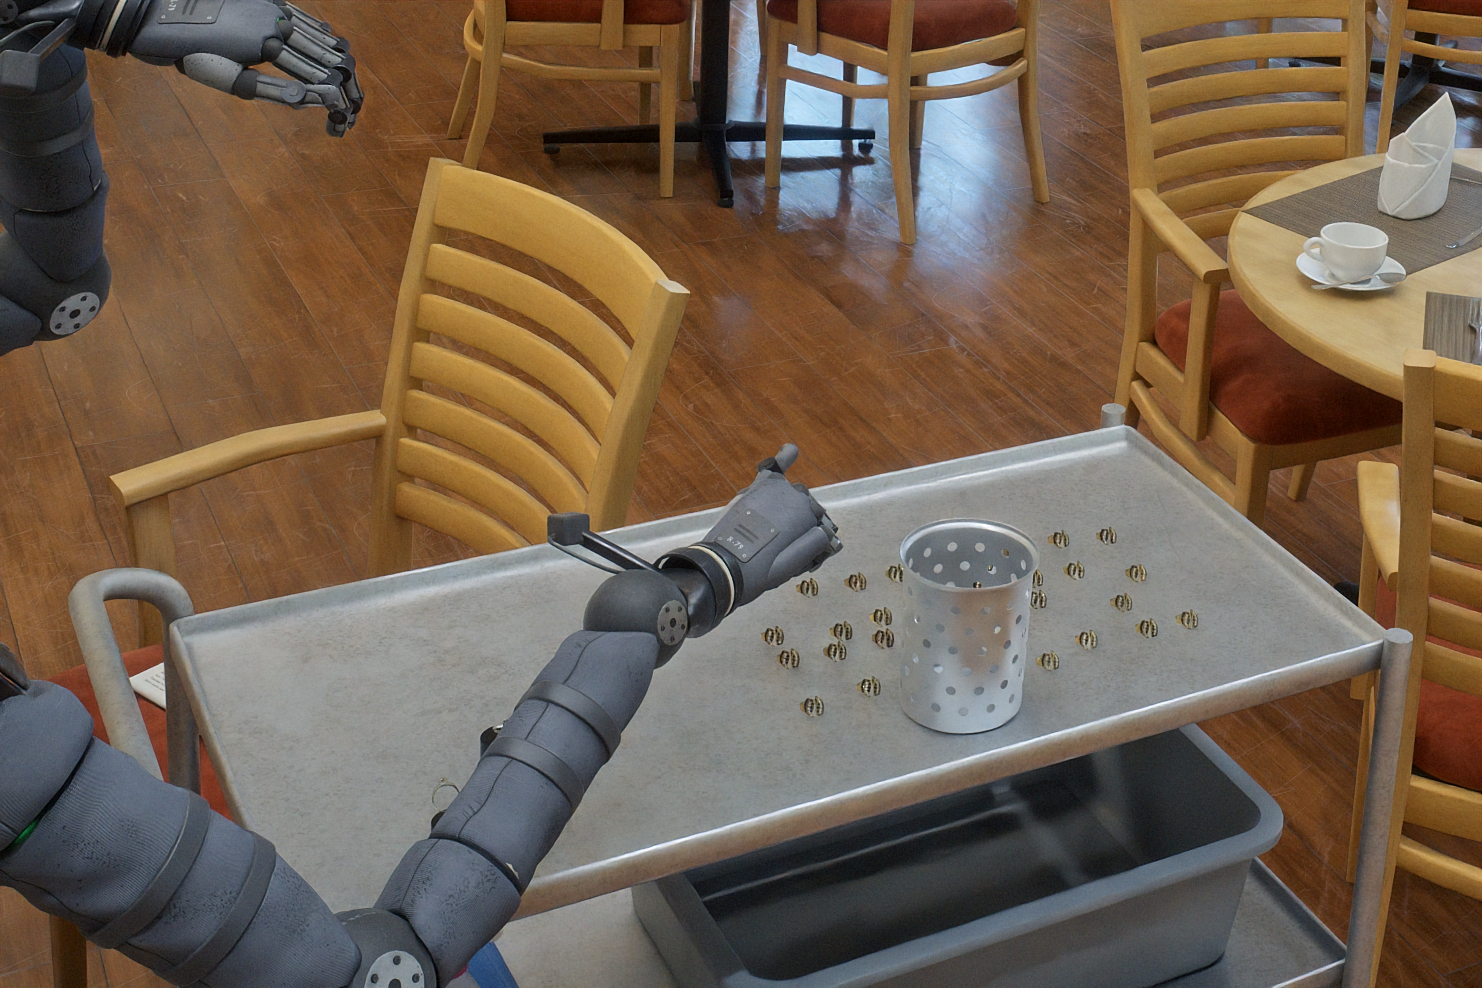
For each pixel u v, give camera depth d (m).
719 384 4.292
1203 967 2.067
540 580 2.001
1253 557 2.139
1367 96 6.337
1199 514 2.211
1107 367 4.501
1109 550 2.130
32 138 1.650
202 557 3.565
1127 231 5.211
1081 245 5.107
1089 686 1.910
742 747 1.789
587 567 2.028
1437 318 3.027
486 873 1.458
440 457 2.621
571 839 1.665
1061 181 5.492
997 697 1.830
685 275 4.771
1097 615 2.019
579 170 5.307
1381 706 1.978
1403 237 3.304
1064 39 6.632
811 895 2.119
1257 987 2.053
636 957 2.026
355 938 1.388
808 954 2.042
